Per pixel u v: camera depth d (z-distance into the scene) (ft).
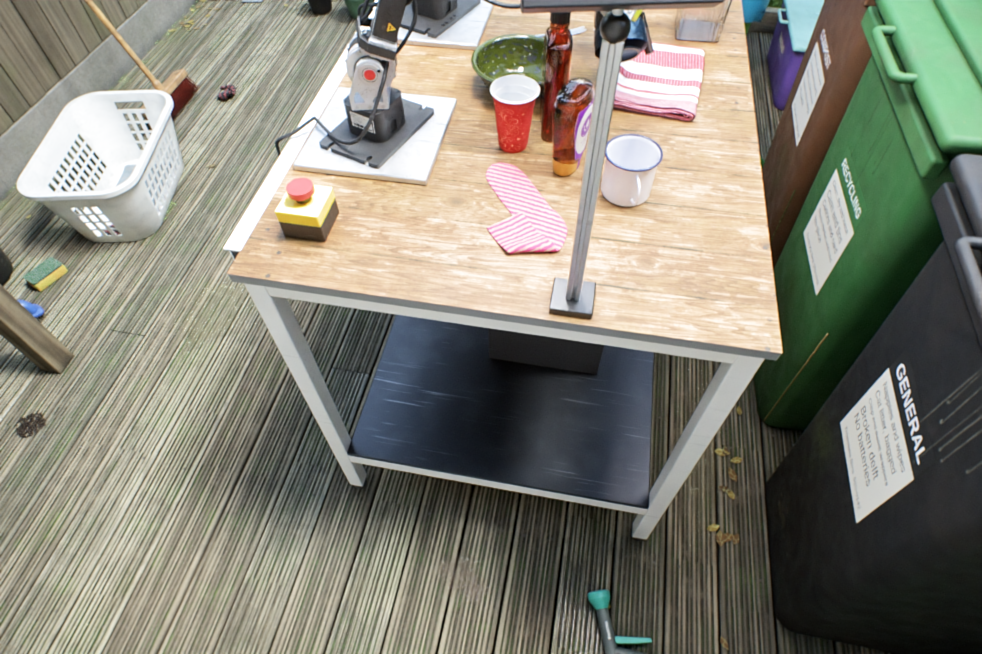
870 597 3.420
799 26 7.828
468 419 4.780
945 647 3.966
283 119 8.467
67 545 5.010
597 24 3.449
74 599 4.755
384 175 3.283
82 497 5.245
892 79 3.202
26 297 6.620
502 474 4.502
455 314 2.891
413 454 4.612
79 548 4.993
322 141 3.420
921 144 3.075
